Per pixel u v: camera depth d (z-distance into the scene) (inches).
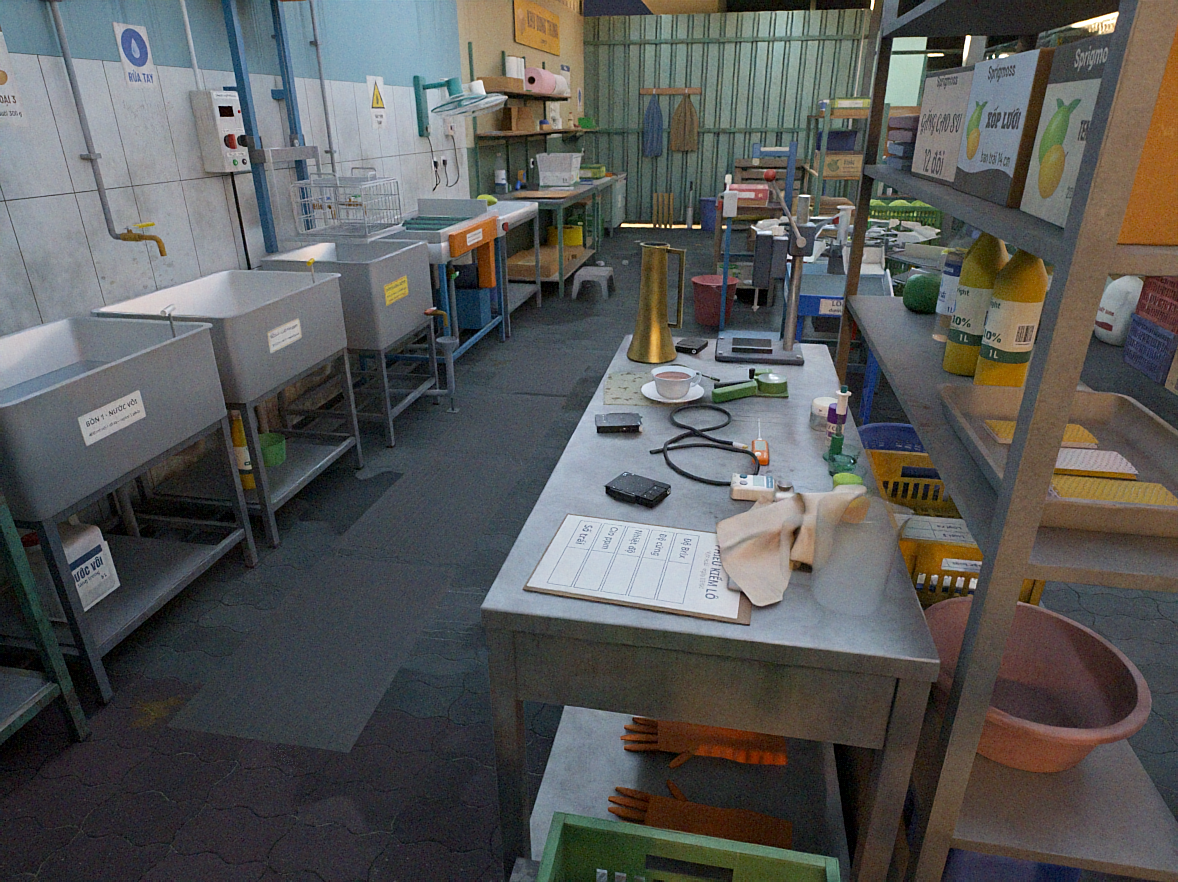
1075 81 33.35
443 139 208.73
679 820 53.77
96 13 95.18
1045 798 42.35
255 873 59.17
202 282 112.13
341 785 66.94
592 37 375.38
